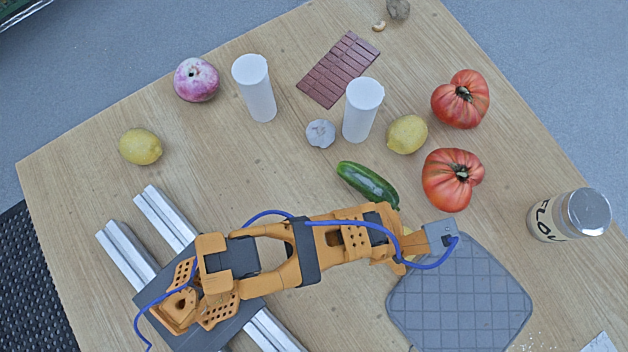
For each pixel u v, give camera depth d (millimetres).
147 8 1778
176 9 1771
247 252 291
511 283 534
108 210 582
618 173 1517
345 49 649
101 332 530
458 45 659
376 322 533
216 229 572
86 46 1724
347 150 605
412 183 589
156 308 429
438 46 658
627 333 519
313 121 587
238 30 1728
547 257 554
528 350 517
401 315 525
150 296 501
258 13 1754
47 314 1371
